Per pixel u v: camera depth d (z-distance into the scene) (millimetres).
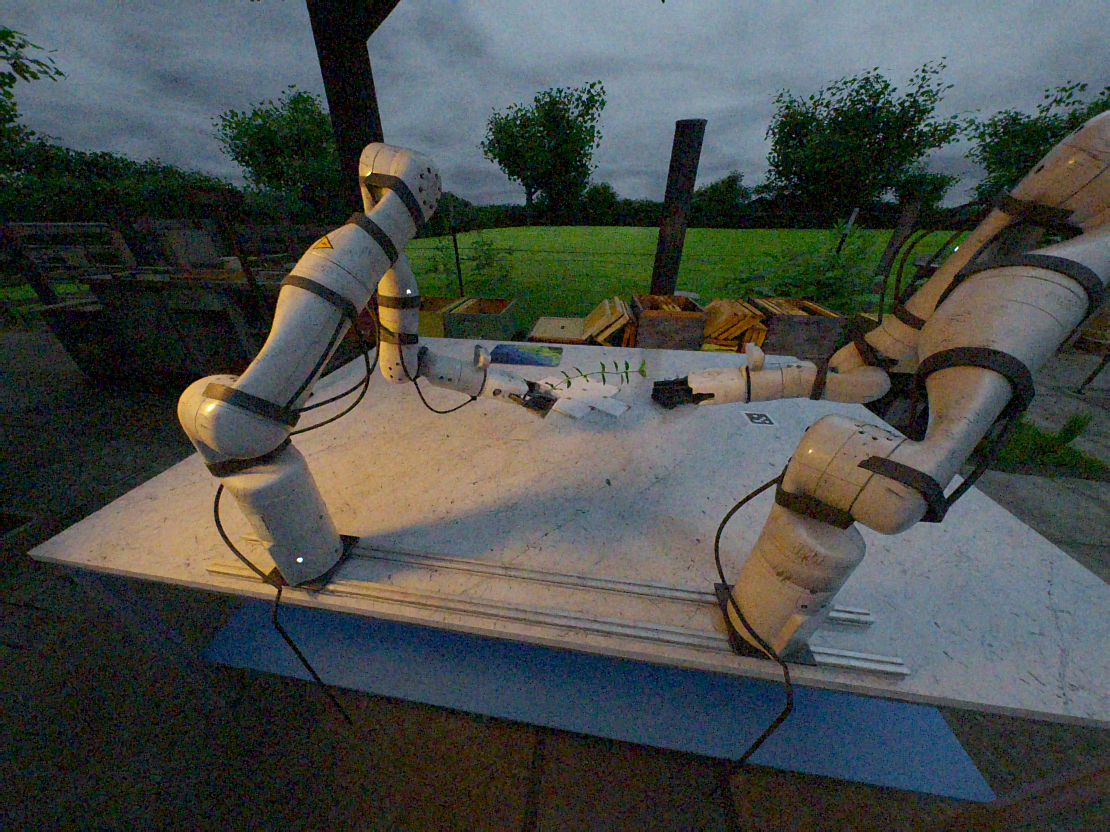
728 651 467
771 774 864
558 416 1031
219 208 834
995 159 34419
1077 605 531
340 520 675
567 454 867
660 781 851
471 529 658
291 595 541
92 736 915
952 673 451
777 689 833
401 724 947
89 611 1206
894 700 466
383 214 474
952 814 803
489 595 544
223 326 2749
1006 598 541
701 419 1021
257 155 23535
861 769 710
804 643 454
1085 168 335
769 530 405
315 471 803
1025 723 949
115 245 2469
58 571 1341
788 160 33334
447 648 910
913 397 405
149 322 2481
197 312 2559
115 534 640
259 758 883
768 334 2132
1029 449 2064
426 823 791
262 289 2189
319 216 13313
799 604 393
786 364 626
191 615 1199
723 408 1080
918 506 284
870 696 469
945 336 331
